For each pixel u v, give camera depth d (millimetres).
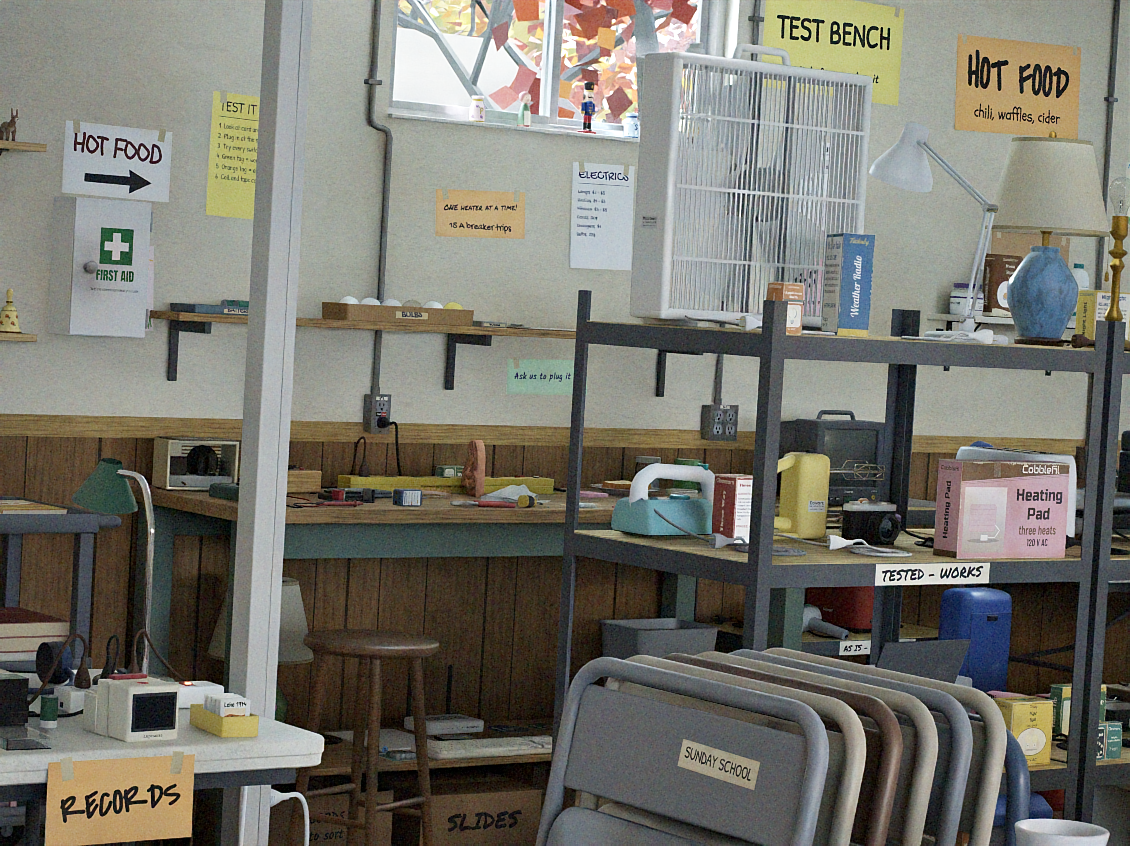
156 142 7005
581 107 7809
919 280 8614
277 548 4585
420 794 6494
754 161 5454
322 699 6431
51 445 6892
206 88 7081
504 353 7695
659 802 2985
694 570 5144
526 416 7755
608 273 7890
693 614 8016
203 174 7093
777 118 8223
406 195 7465
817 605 8246
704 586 8183
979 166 8733
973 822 2948
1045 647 9066
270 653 4592
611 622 7701
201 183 7092
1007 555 5424
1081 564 5500
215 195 7112
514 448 7736
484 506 6961
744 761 2890
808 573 5069
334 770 6796
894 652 5492
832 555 5258
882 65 8454
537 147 7711
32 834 4564
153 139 7000
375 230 7415
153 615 6967
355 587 7456
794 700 2847
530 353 7748
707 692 2946
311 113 7271
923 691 2975
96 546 6986
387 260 7444
